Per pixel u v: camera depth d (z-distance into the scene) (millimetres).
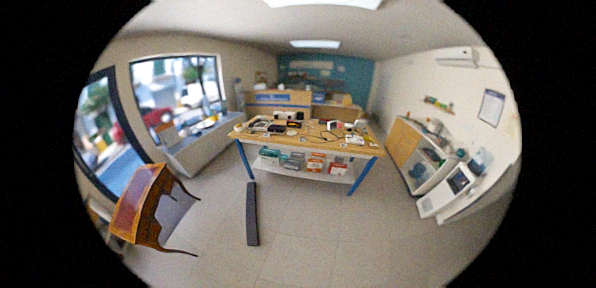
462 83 512
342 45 2202
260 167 1513
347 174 1420
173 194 1129
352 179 1343
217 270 455
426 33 442
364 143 976
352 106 2651
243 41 1869
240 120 2438
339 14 765
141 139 857
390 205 1151
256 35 1618
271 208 1208
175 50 822
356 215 1103
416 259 399
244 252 711
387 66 2690
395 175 1609
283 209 1205
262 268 582
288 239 889
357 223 1011
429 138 1024
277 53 3544
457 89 644
